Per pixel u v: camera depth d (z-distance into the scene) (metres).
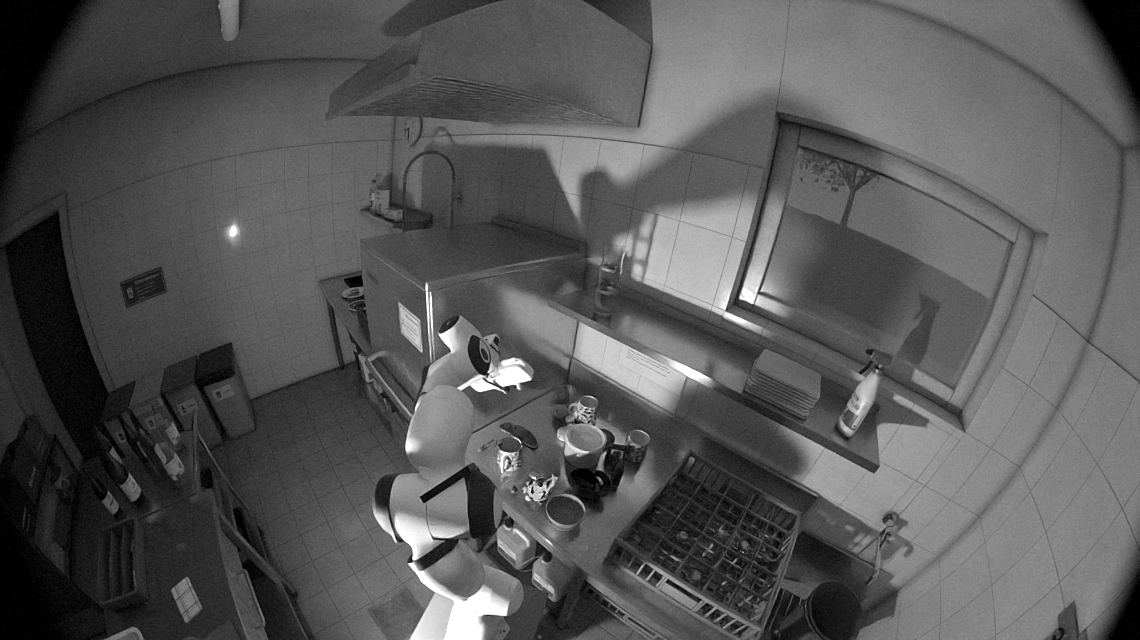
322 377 2.627
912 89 0.508
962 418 0.683
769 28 0.708
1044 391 0.392
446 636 0.730
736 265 1.075
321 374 2.657
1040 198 0.306
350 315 1.974
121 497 0.417
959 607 0.421
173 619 0.268
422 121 2.020
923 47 0.413
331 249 2.361
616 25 0.807
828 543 1.049
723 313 1.155
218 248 1.558
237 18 0.524
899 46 0.468
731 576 0.890
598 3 1.012
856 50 0.570
